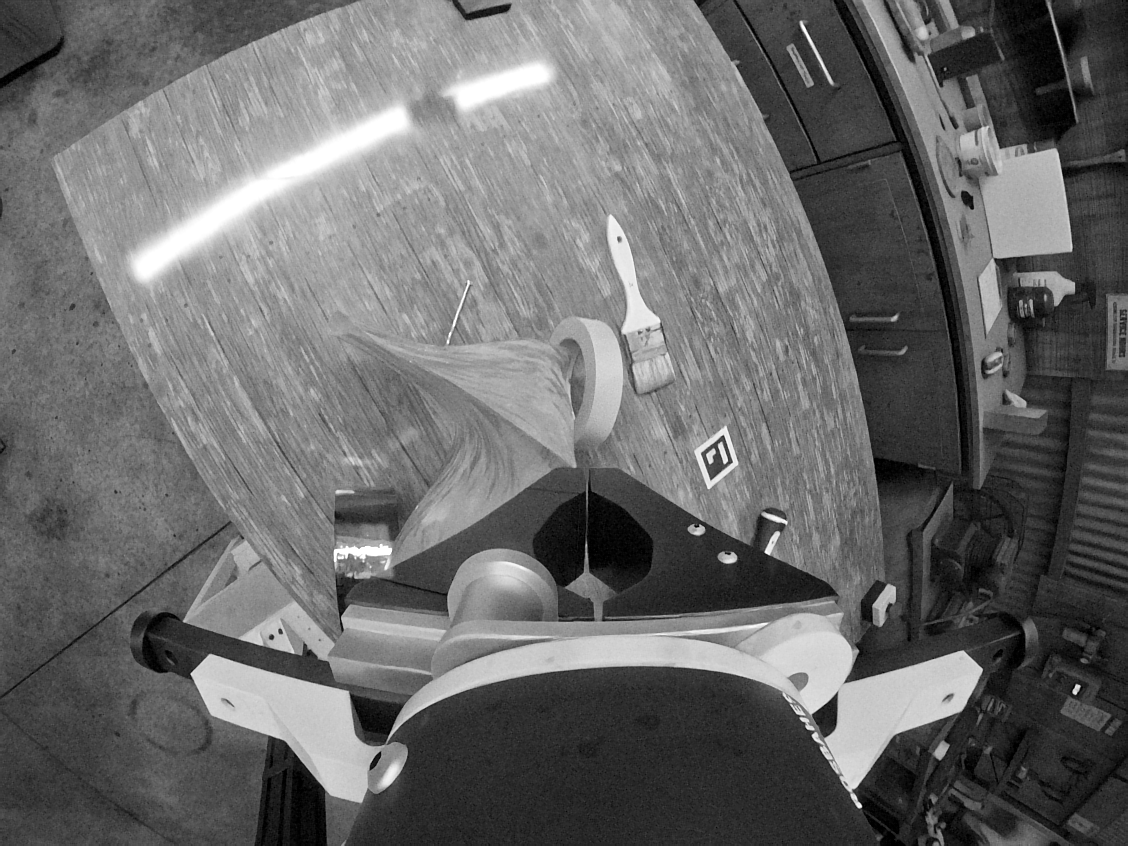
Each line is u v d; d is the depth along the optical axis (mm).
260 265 346
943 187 670
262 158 328
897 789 1983
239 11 809
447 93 387
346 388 393
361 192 373
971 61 575
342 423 395
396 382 411
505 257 436
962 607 1408
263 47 302
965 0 650
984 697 1669
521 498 120
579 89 440
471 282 419
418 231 400
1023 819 1688
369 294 391
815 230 1022
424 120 383
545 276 454
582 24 428
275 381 366
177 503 960
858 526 746
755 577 78
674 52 480
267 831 319
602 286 479
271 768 413
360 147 365
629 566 110
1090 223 696
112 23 656
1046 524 1279
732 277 548
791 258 590
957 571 1254
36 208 674
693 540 95
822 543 698
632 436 514
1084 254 748
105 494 861
